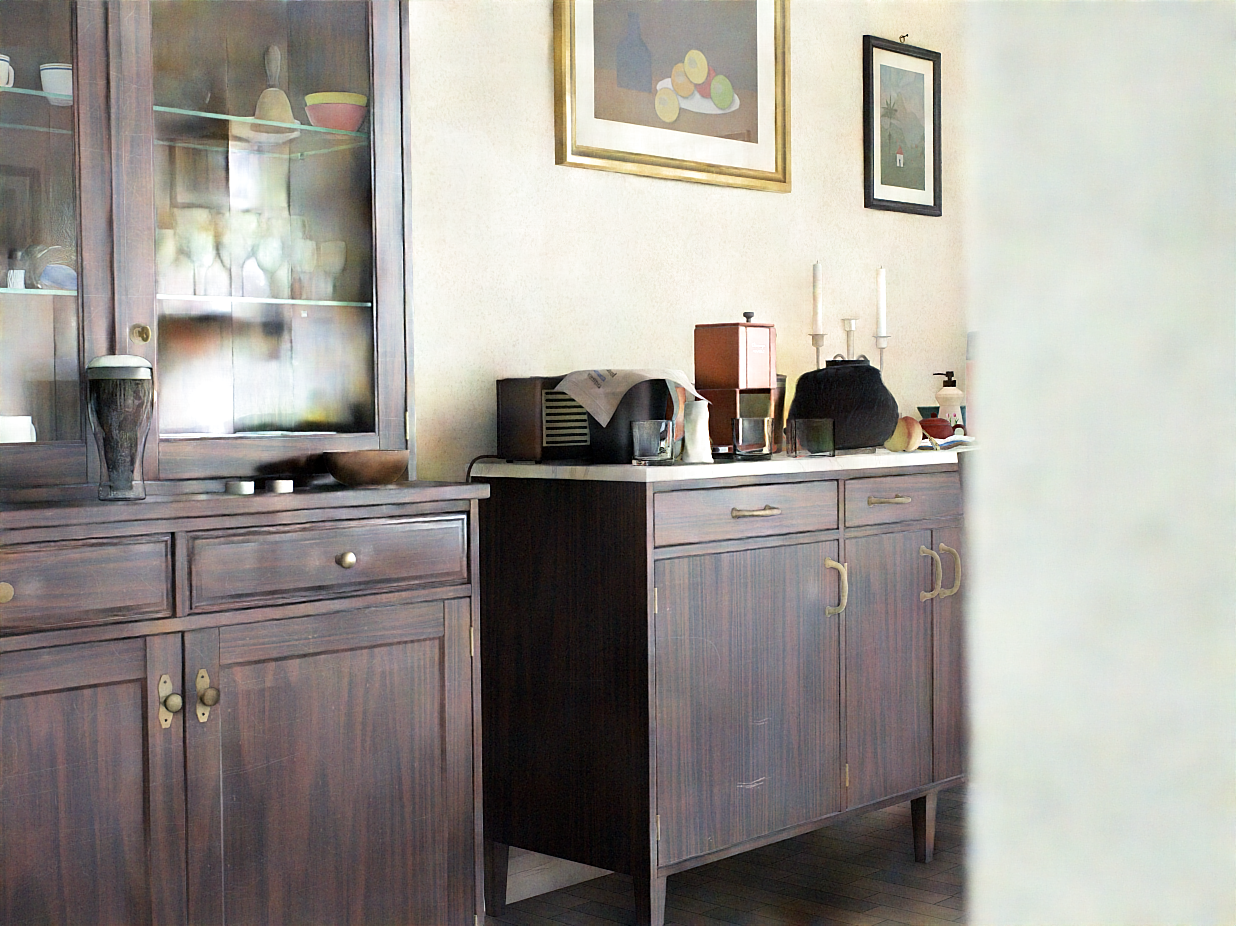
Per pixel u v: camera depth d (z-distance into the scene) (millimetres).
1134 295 195
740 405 3460
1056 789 204
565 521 3136
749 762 3215
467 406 3328
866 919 3282
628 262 3649
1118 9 196
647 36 3664
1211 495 190
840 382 3477
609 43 3580
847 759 3438
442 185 3274
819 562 3362
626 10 3616
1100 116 197
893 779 3556
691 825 3098
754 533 3215
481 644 3303
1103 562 199
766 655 3247
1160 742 195
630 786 3046
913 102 4393
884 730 3530
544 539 3175
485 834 3313
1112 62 196
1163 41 192
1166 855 195
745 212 3927
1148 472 195
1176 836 194
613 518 3053
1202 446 190
